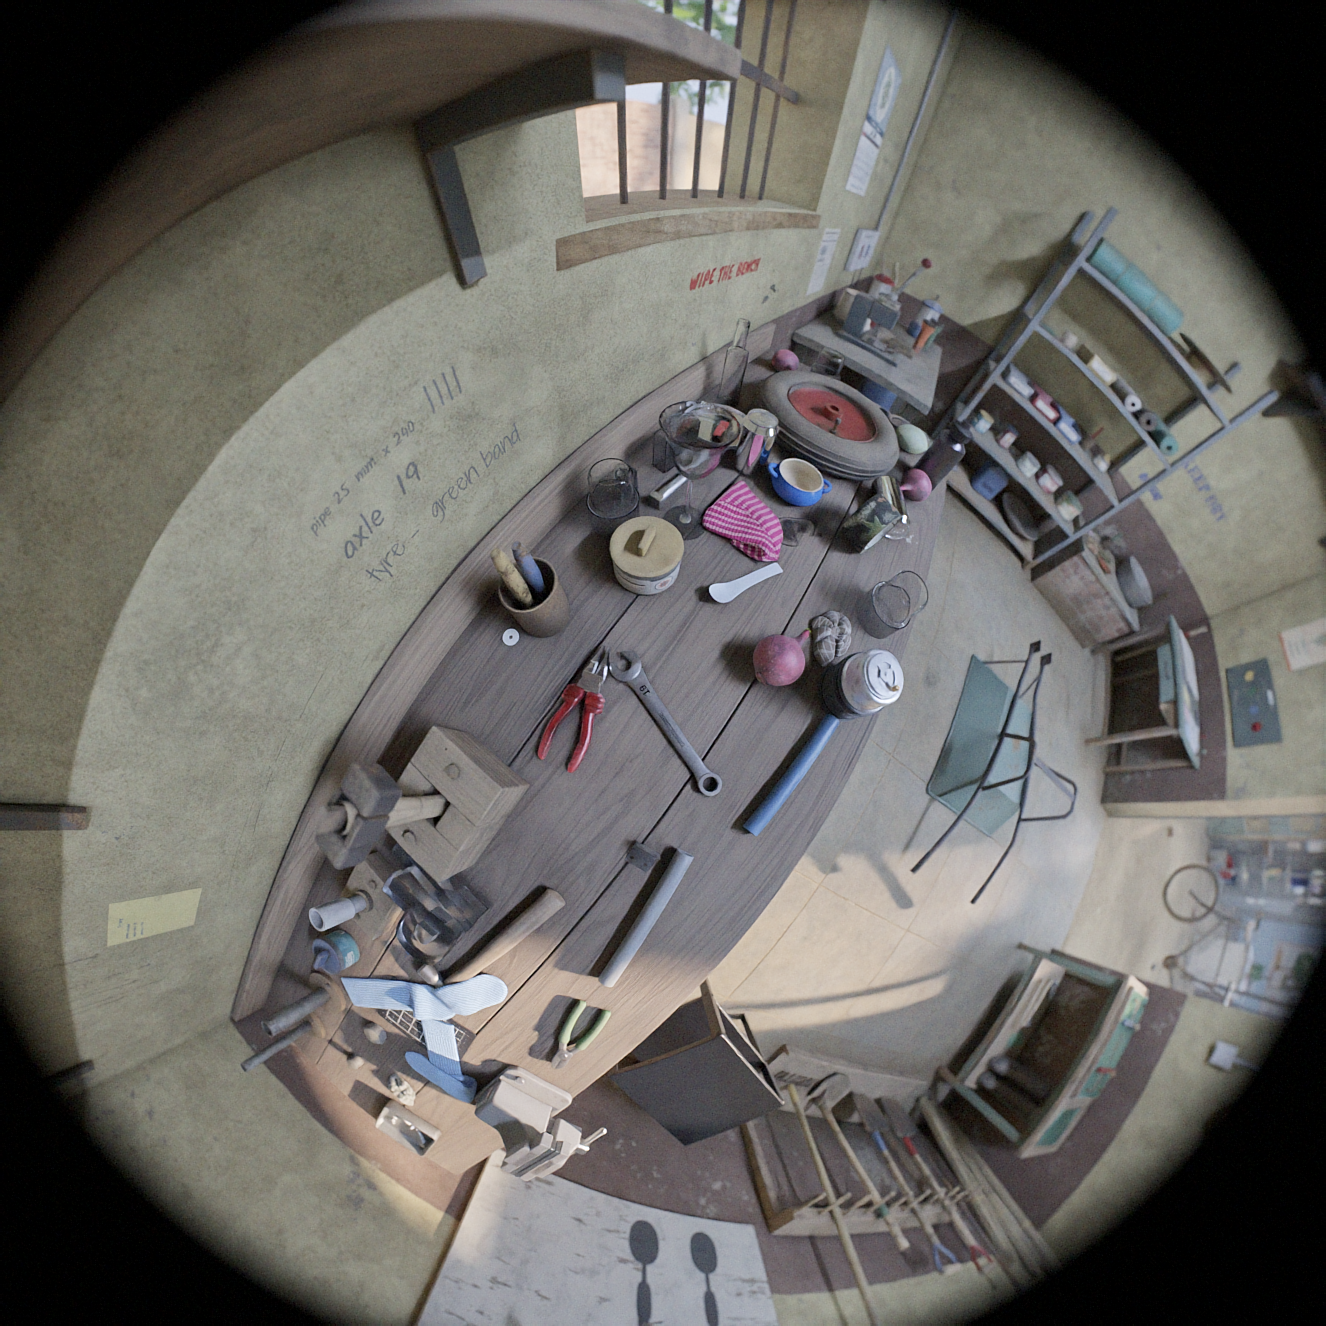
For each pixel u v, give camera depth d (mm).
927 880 1166
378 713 441
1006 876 1127
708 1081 562
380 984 369
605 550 575
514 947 417
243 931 272
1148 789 813
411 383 231
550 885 447
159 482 81
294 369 129
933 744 1330
